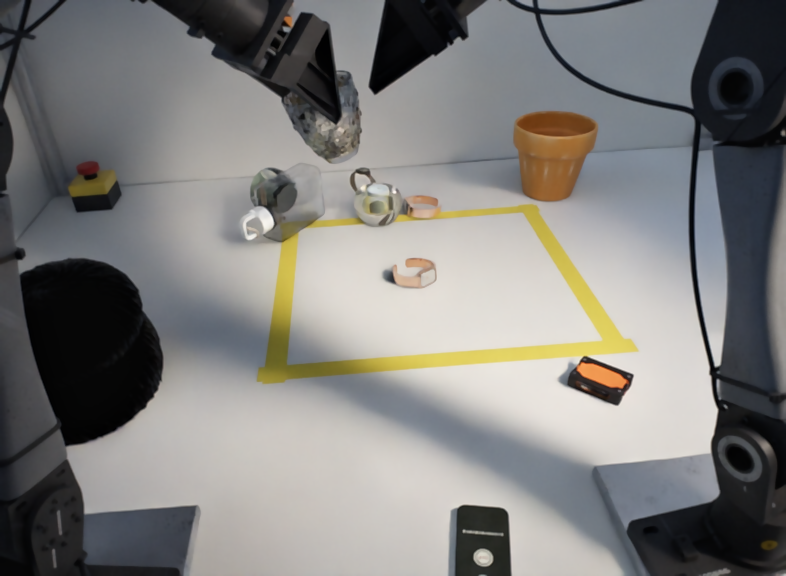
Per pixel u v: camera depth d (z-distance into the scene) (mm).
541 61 1154
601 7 403
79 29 1048
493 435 637
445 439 634
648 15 1119
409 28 544
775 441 419
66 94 1110
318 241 1002
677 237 964
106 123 1149
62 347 592
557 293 848
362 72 1137
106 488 600
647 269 890
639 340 756
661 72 1185
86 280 651
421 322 805
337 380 717
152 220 1088
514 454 615
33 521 394
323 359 750
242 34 540
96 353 611
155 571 498
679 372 705
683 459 584
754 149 369
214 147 1195
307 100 573
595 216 1034
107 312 629
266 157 1216
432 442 632
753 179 376
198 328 814
